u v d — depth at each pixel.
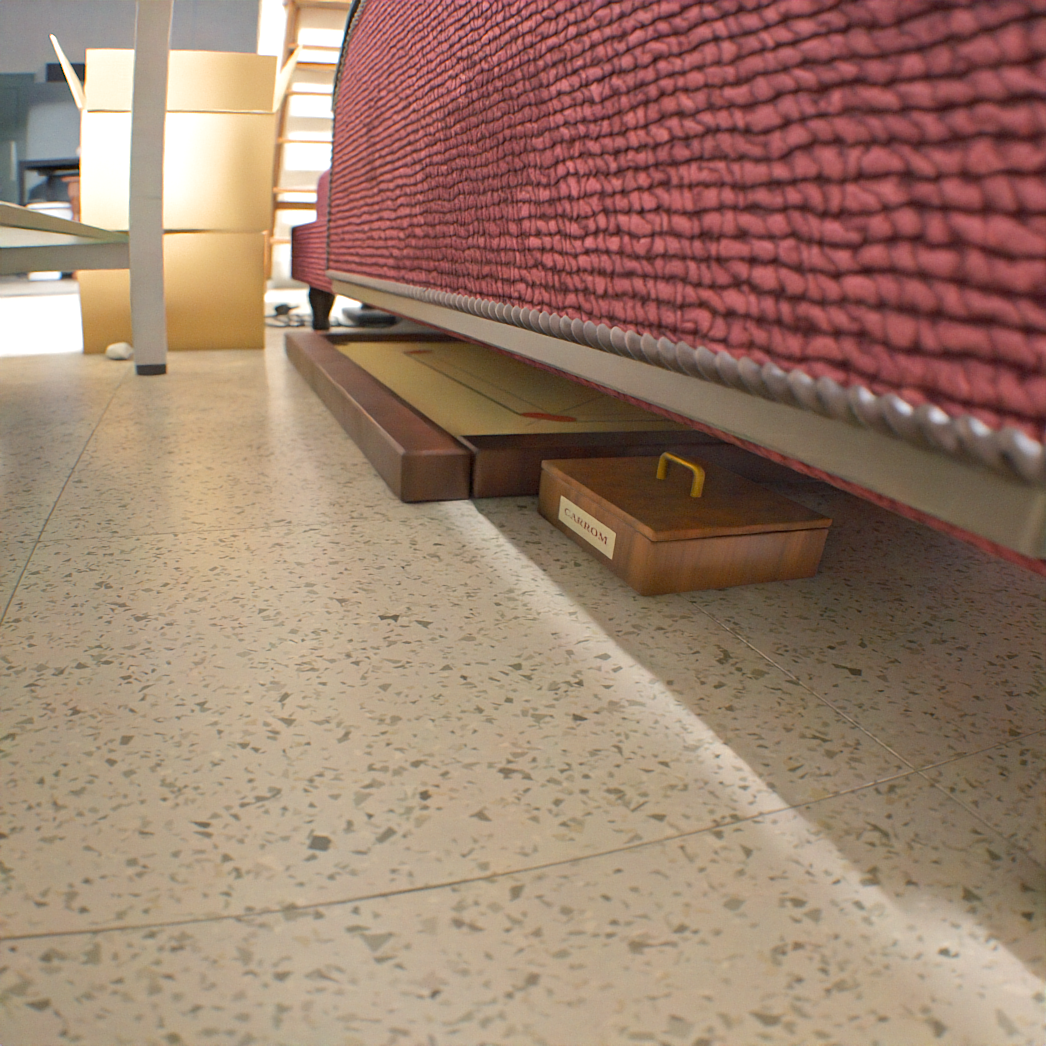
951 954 0.191
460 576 0.443
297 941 0.193
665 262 0.269
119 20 5.417
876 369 0.187
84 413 0.802
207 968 0.179
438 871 0.225
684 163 0.249
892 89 0.163
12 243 0.623
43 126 5.279
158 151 0.903
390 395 0.742
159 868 0.214
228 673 0.329
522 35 0.354
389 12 0.604
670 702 0.327
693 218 0.249
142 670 0.325
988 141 0.143
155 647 0.345
